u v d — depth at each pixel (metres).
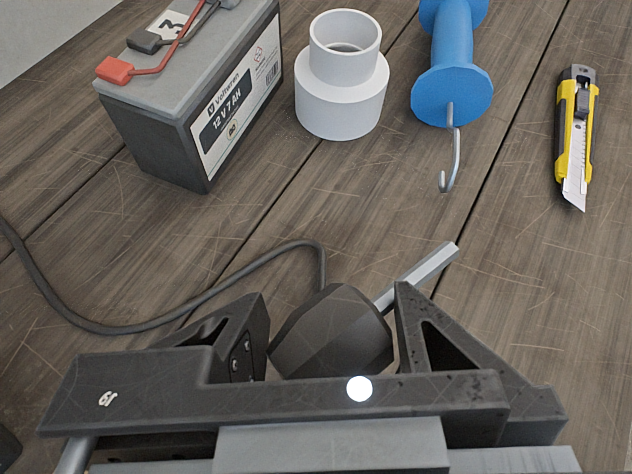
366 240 0.317
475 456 0.071
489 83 0.326
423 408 0.070
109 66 0.254
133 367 0.083
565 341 0.284
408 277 0.136
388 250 0.314
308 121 0.358
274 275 0.301
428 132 0.373
